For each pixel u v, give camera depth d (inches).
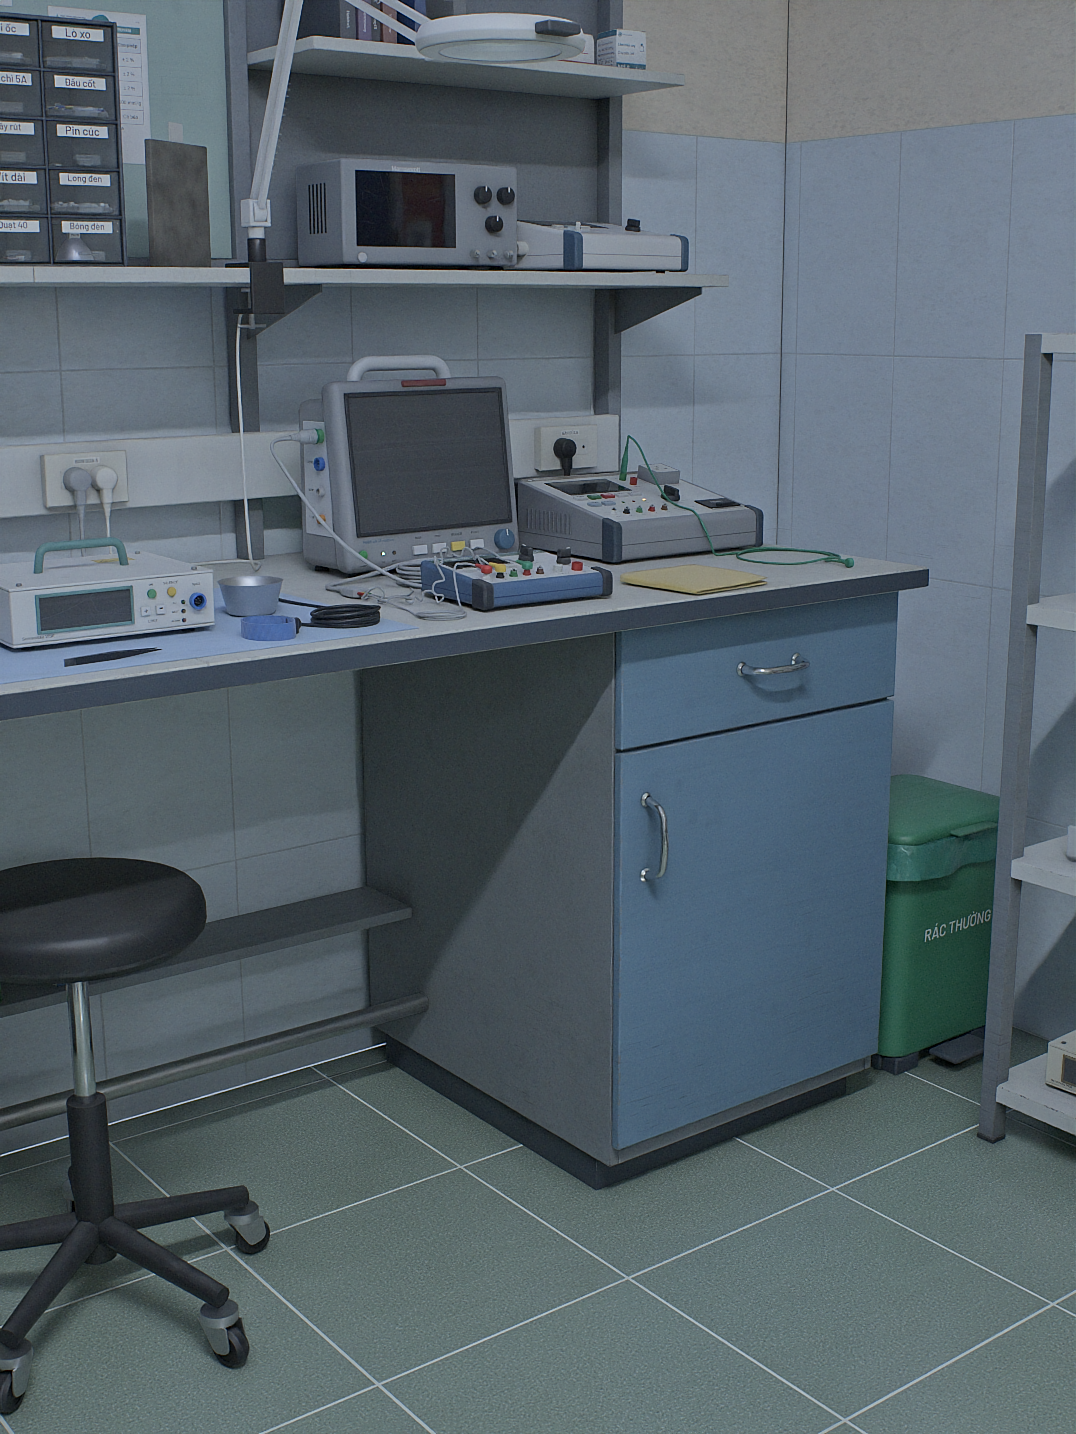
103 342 99.97
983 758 122.75
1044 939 120.58
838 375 128.63
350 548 95.24
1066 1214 97.59
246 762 110.79
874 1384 82.06
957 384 119.90
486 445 102.66
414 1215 98.13
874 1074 116.16
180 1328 86.93
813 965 105.42
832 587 97.76
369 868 116.03
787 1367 83.52
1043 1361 83.67
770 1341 85.70
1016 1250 93.86
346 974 118.51
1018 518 98.15
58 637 77.53
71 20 86.69
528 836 100.63
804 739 101.30
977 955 118.42
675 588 92.90
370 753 113.79
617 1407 80.50
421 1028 113.52
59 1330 86.66
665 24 120.67
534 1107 104.12
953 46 116.00
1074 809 117.03
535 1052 103.20
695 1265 92.77
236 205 101.40
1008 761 101.16
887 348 124.48
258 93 102.32
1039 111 111.35
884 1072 116.45
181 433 103.99
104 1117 86.05
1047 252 112.42
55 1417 79.62
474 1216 98.01
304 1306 88.96
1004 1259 92.97
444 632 82.13
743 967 101.61
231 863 111.43
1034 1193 100.02
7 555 98.77
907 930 113.17
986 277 116.62
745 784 98.95
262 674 76.43
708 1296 89.77
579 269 105.79
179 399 103.51
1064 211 110.92
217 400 105.04
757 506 134.35
